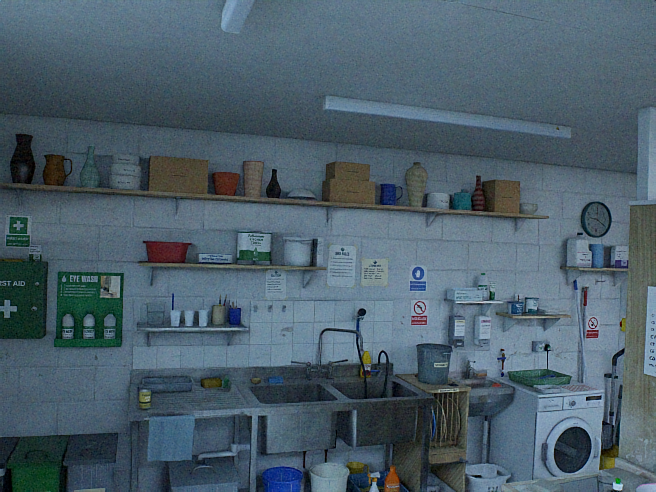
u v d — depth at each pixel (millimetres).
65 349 3556
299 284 4030
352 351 4147
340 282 4120
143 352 3695
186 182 3574
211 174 3829
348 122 3411
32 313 3356
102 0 1738
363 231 4174
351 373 4136
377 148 4201
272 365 3963
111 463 3150
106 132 3619
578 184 4777
